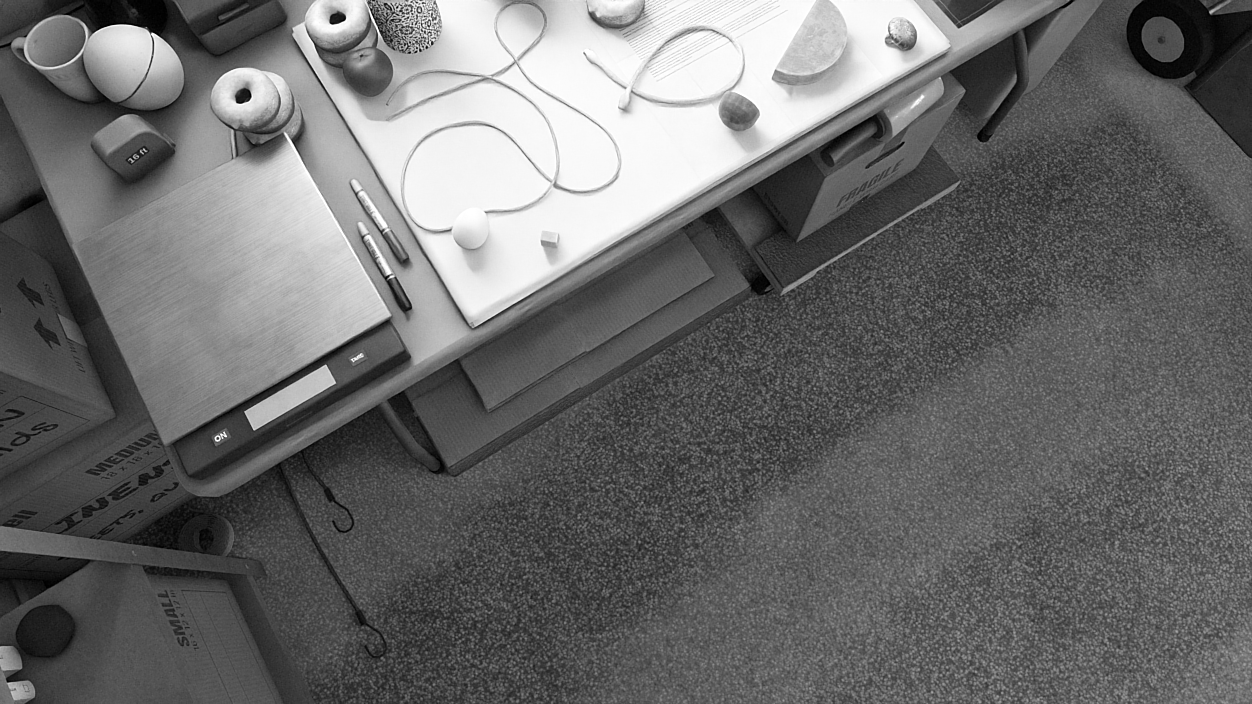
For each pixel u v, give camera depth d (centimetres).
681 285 180.1
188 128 118.1
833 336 187.0
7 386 116.1
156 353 104.0
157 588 135.1
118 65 108.7
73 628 121.3
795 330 187.4
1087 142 201.2
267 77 110.1
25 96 119.6
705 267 181.3
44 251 147.8
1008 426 181.3
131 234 108.6
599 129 116.4
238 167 111.4
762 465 178.8
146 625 121.8
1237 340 186.9
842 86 118.4
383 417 151.4
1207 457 179.4
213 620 147.4
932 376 184.4
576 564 172.9
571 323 177.6
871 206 180.7
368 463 178.7
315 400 103.2
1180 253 192.9
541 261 110.7
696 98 117.0
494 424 173.2
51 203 114.9
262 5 118.0
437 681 166.3
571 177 114.3
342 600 170.7
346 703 165.1
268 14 119.8
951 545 174.1
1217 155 200.3
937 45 120.5
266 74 113.2
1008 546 174.0
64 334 136.7
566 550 173.7
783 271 176.4
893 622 169.7
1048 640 168.7
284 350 104.1
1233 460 179.2
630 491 177.2
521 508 176.1
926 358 185.6
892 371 184.7
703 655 167.9
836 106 117.5
